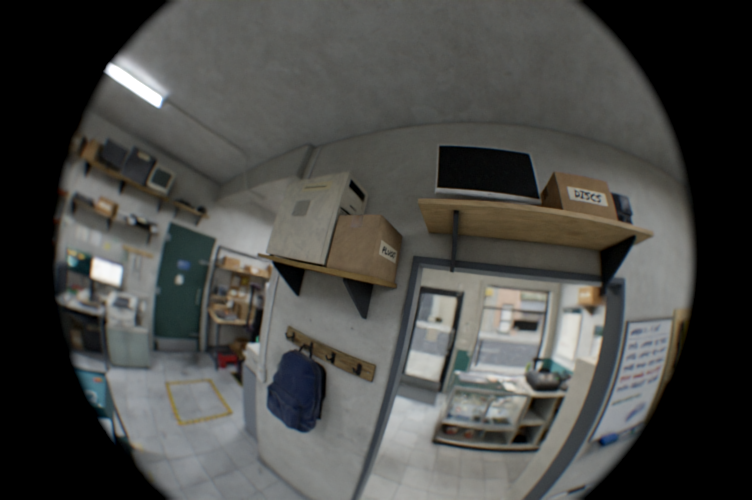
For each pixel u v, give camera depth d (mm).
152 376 786
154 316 1295
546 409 1055
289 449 705
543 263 531
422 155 886
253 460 700
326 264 679
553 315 2322
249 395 1127
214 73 513
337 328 819
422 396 2656
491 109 678
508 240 616
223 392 1412
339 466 570
